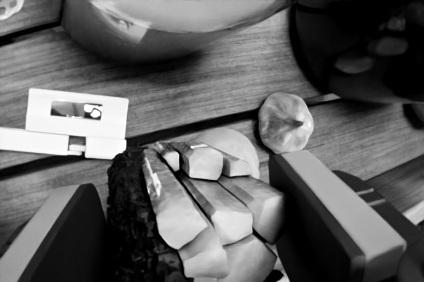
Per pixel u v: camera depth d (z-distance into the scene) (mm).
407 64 413
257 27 331
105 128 271
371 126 394
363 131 390
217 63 321
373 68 389
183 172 73
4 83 259
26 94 267
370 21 383
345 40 371
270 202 50
